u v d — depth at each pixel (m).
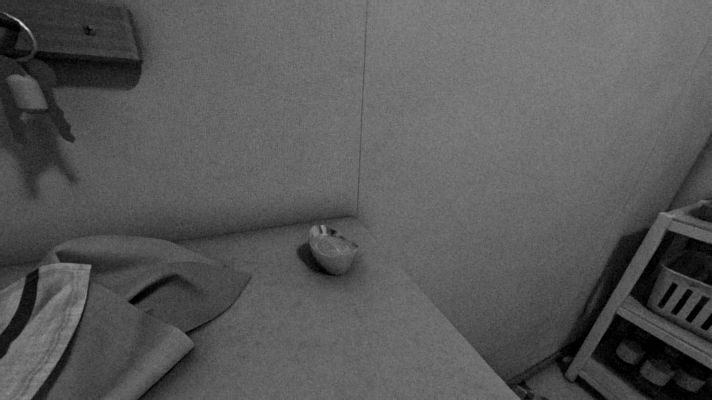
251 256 0.244
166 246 0.210
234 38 0.222
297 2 0.231
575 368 0.964
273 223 0.304
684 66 0.574
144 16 0.194
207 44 0.216
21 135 0.168
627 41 0.452
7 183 0.198
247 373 0.140
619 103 0.519
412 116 0.327
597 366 0.955
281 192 0.294
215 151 0.250
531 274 0.657
